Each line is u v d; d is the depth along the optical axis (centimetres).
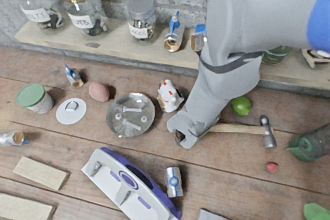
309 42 9.7
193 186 44.9
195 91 28.0
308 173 45.5
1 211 42.2
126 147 50.5
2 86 63.0
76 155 49.8
